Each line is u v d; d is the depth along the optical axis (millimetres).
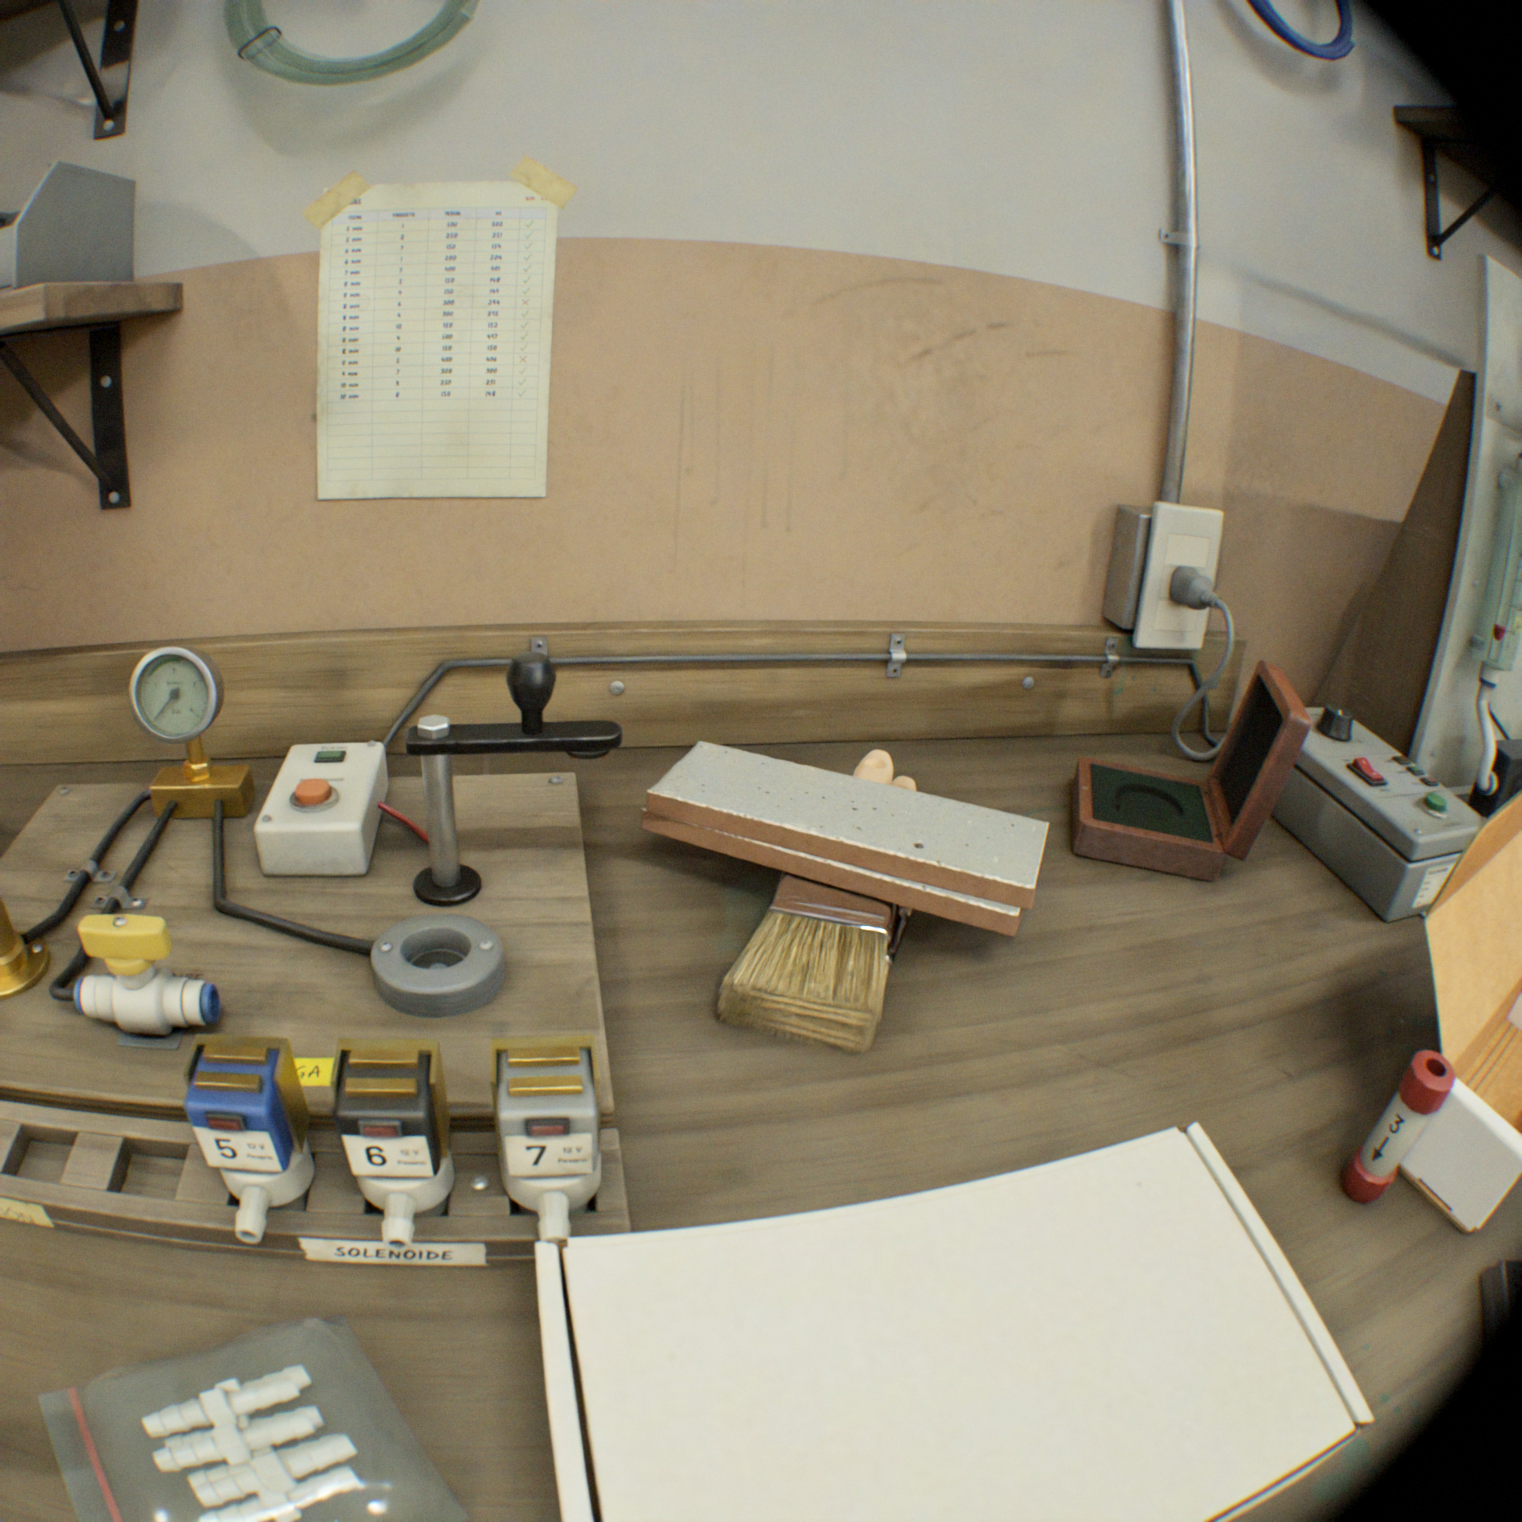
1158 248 558
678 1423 204
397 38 463
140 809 540
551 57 481
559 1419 204
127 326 525
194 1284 269
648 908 494
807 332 578
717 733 664
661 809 496
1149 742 687
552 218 530
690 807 487
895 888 445
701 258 551
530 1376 252
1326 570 686
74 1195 276
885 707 668
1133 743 685
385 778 558
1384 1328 212
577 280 552
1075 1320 223
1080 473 634
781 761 522
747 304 567
